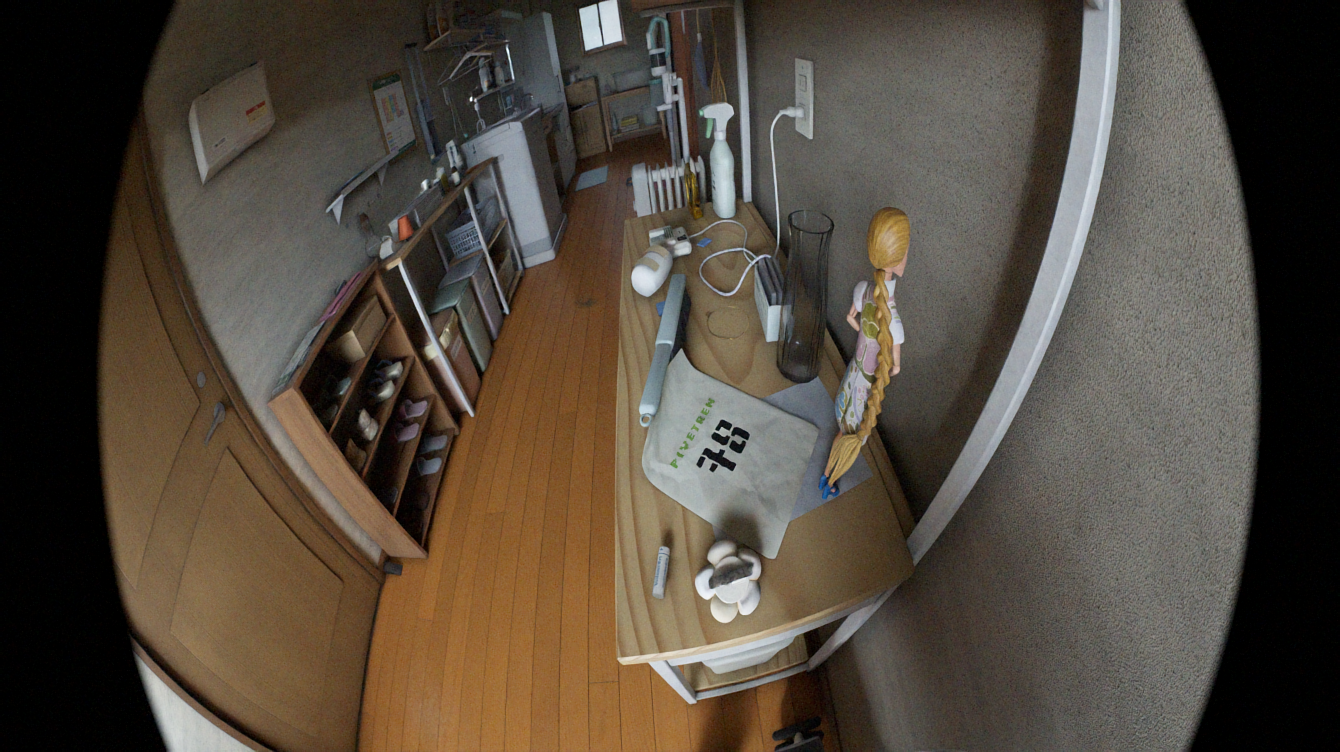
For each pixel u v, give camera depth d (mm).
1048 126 115
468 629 978
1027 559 182
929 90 243
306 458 743
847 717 606
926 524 312
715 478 454
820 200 577
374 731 664
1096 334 108
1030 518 183
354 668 752
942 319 308
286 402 593
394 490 1059
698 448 487
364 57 936
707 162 1790
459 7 1590
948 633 297
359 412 961
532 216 2393
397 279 1437
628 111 4645
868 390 286
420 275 1655
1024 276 180
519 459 1435
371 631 934
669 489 453
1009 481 215
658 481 462
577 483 1329
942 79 219
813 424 482
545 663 915
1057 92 95
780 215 811
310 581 657
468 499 1328
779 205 805
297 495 677
